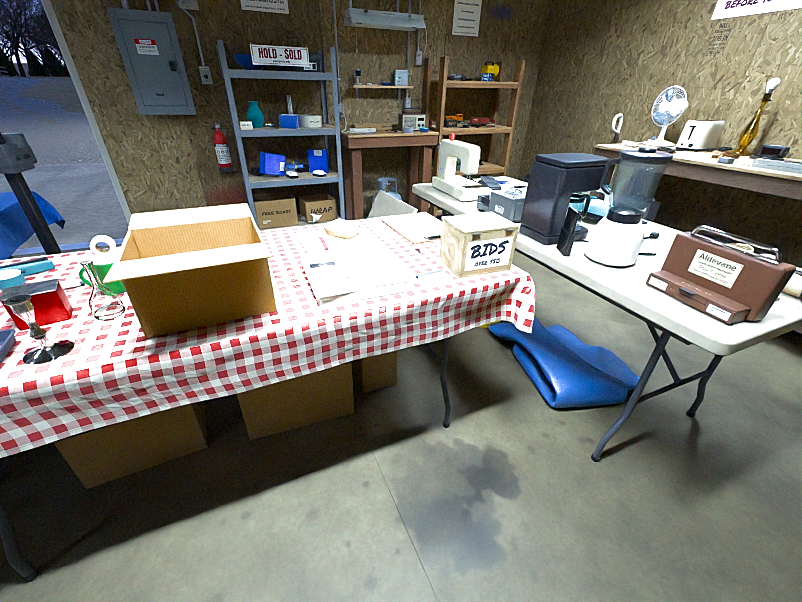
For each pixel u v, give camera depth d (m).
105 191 4.814
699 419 1.666
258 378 0.978
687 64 2.833
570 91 3.780
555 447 1.519
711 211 2.870
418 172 4.109
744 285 0.988
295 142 3.458
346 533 1.215
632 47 3.165
